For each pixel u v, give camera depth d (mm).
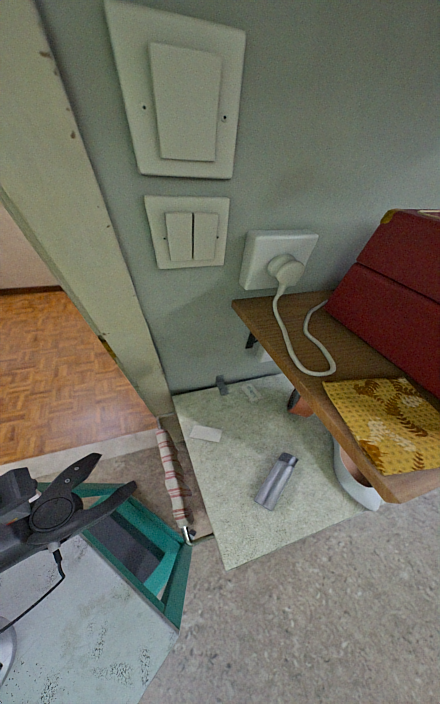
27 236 221
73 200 179
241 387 619
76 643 292
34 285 2021
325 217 267
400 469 165
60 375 1426
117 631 302
